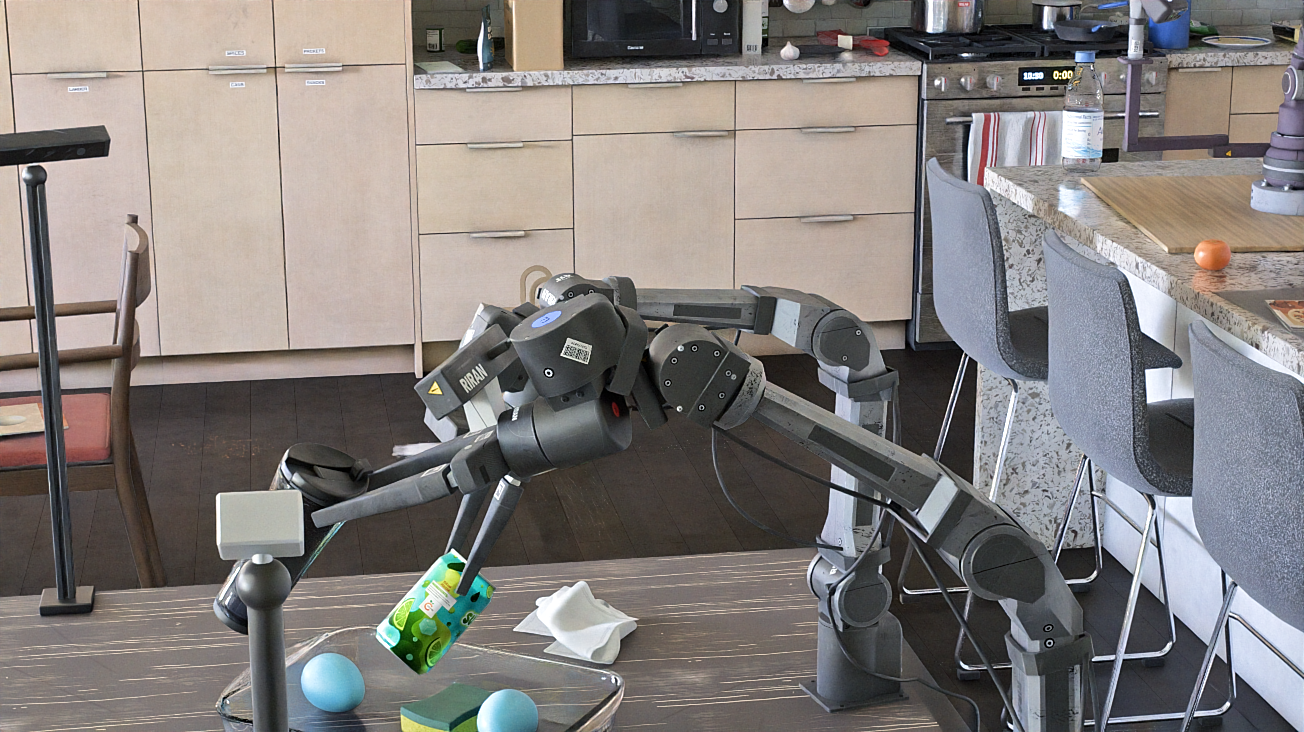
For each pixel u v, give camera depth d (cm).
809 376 680.2
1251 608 454.9
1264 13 758.2
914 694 243.8
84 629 262.4
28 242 649.6
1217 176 492.6
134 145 647.5
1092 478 499.7
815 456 604.6
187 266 659.1
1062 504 531.8
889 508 173.6
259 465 598.6
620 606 268.8
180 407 650.7
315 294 667.7
